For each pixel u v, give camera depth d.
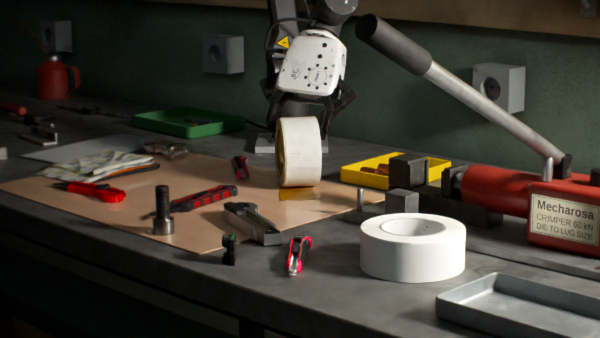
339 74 1.751
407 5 1.951
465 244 1.416
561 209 1.356
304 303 1.218
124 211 1.585
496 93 1.844
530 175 1.429
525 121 1.854
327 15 1.739
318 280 1.296
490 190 1.445
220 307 1.306
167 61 2.463
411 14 1.949
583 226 1.338
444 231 1.320
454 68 1.934
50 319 3.010
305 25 2.158
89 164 1.829
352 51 2.087
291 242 1.400
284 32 2.018
